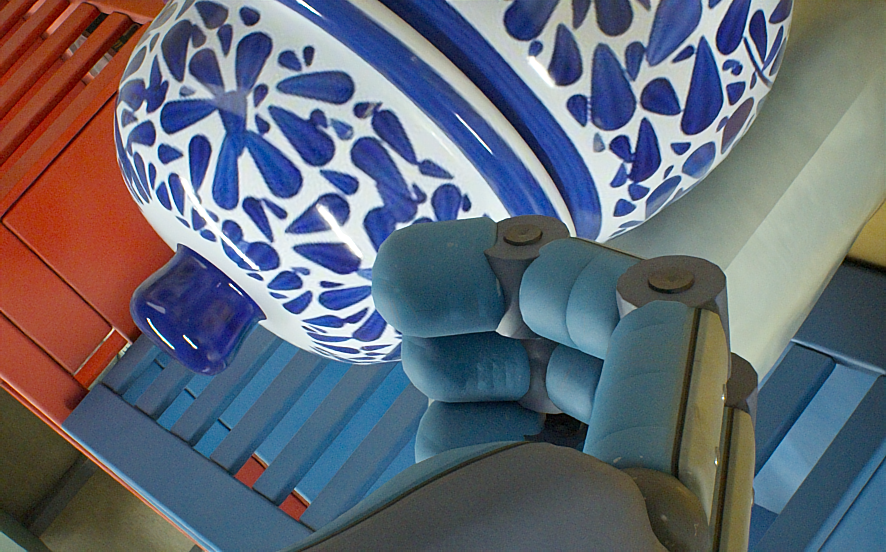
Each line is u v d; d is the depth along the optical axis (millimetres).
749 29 302
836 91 387
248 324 315
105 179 766
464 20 282
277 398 691
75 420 767
